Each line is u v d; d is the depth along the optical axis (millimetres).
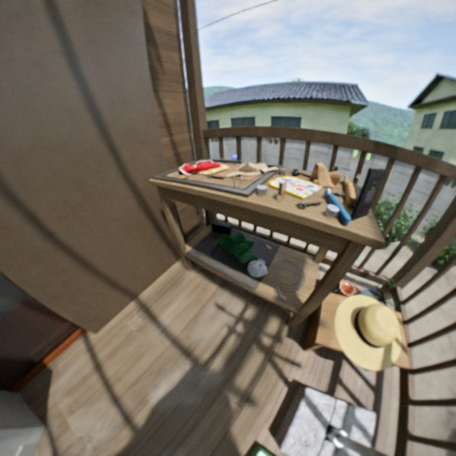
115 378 449
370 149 428
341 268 336
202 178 581
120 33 290
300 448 188
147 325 714
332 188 449
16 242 275
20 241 288
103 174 525
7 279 294
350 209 331
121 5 215
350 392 339
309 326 646
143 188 723
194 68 619
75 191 443
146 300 852
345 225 274
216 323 734
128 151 585
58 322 533
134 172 650
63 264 450
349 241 295
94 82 334
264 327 692
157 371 513
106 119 443
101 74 337
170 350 607
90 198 506
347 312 474
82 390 356
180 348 619
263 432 294
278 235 1969
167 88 707
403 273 525
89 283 572
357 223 279
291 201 378
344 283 749
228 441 275
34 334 398
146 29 413
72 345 528
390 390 271
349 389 351
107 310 682
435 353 417
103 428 249
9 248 254
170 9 413
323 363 482
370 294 653
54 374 365
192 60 586
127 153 585
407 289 963
